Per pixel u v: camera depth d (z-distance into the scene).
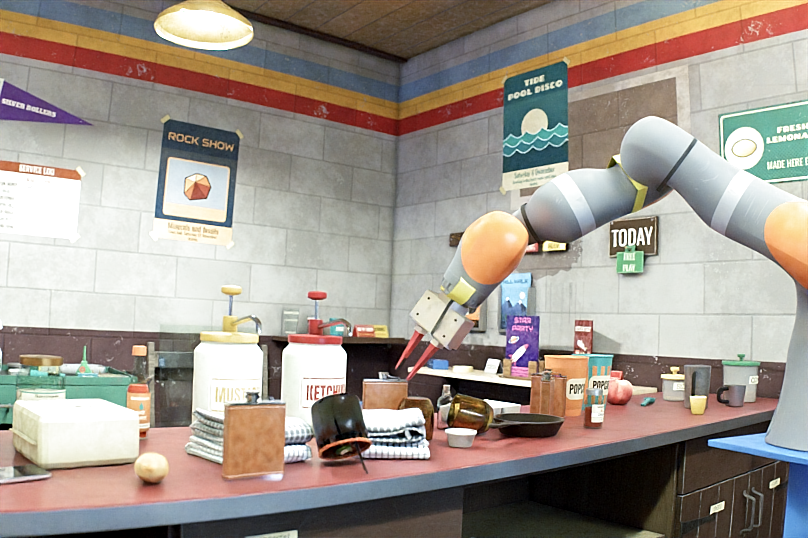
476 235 1.406
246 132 3.593
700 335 2.569
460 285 1.409
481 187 3.606
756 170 2.426
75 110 3.036
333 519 1.023
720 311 2.510
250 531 0.937
